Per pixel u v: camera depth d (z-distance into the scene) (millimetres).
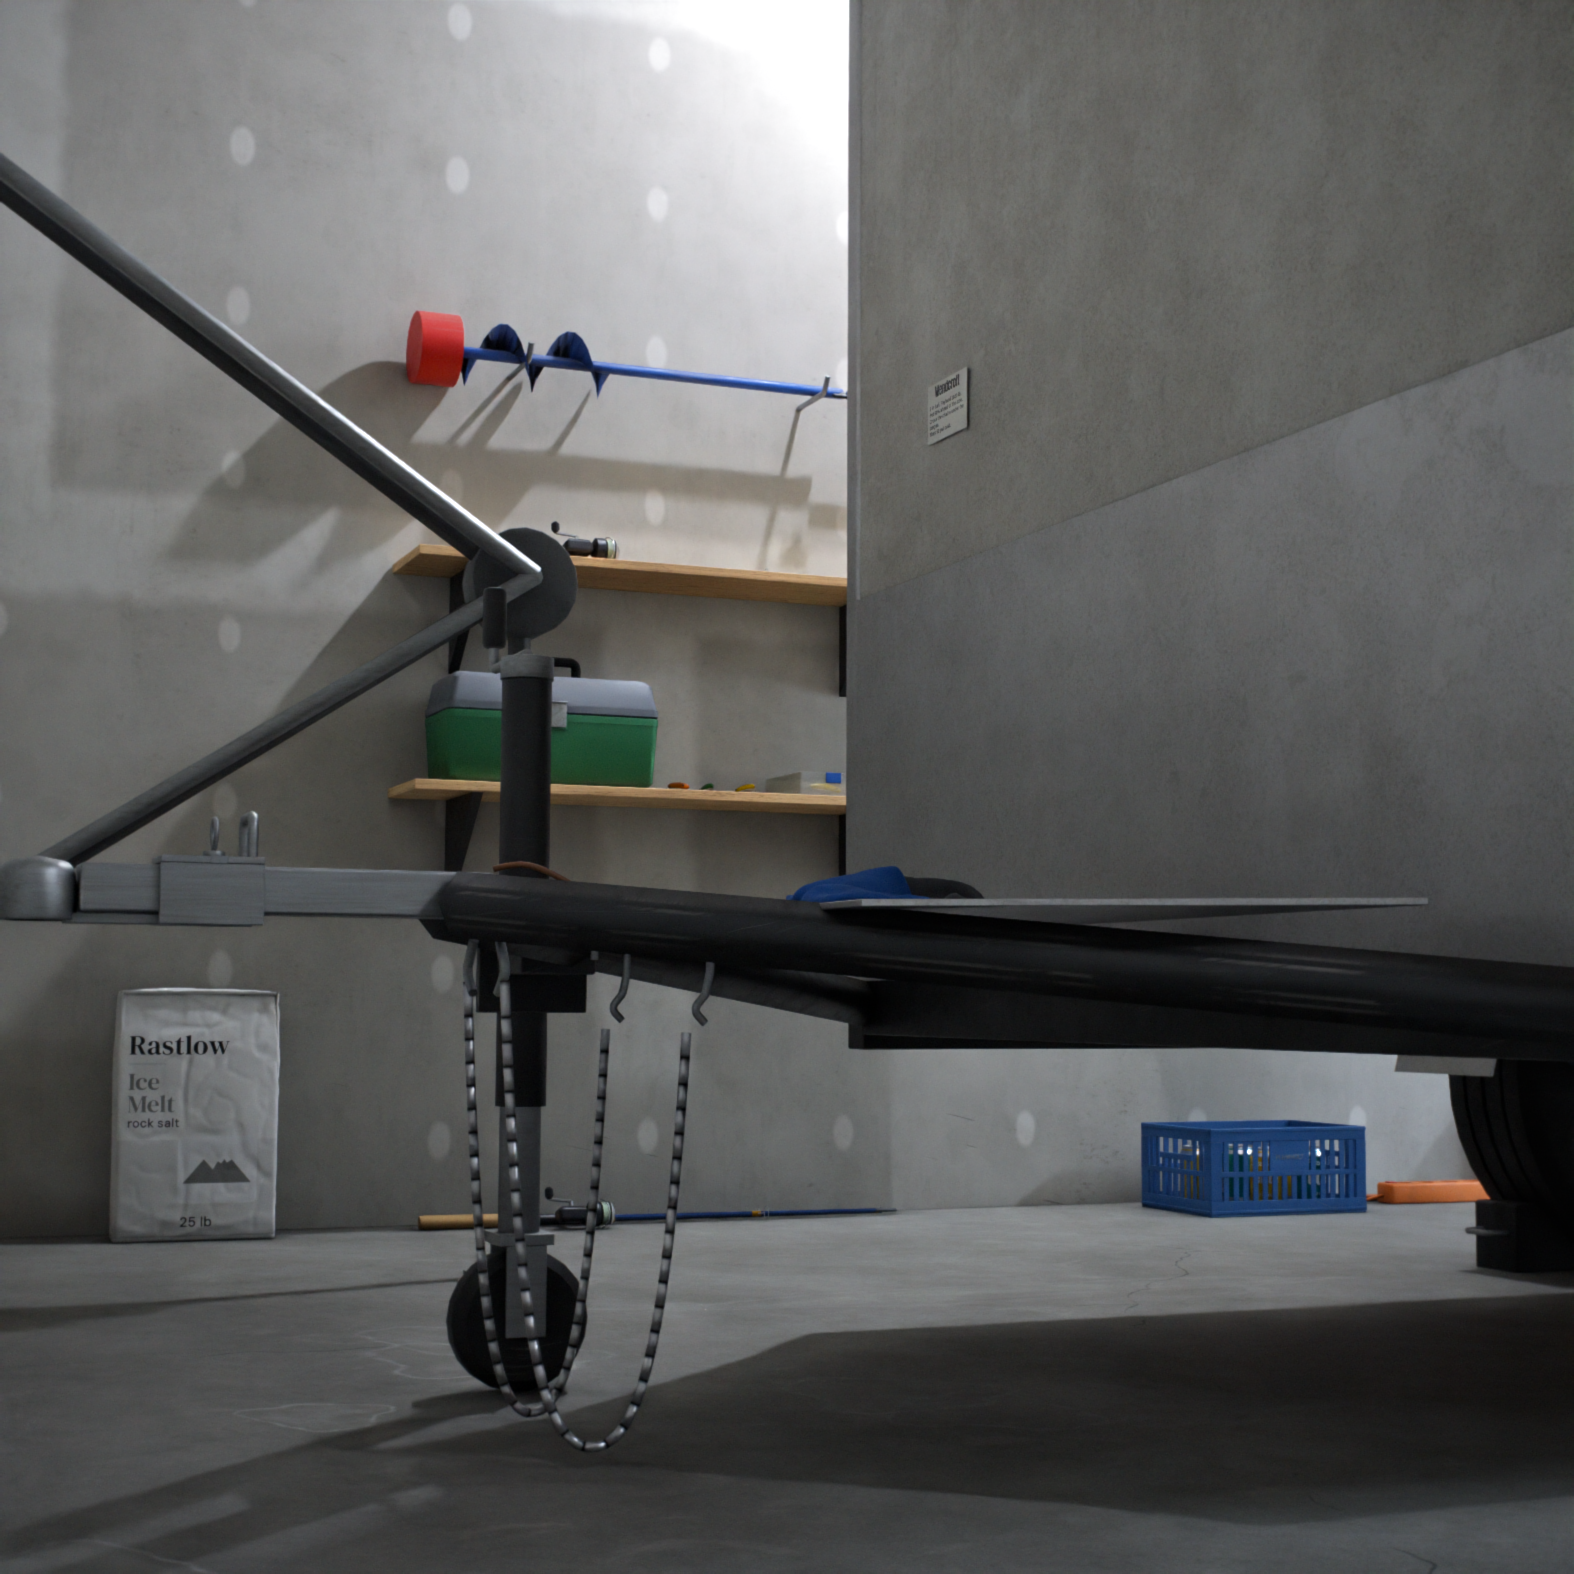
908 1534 1817
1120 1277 3515
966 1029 2789
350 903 2088
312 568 4296
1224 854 2280
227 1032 4001
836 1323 3001
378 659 3411
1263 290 2260
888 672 3030
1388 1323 3024
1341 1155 4611
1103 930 1907
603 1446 2058
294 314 4322
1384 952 1832
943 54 2955
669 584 4446
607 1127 4421
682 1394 2456
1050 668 2624
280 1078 4198
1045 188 2686
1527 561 1885
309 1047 4222
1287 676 2192
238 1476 2022
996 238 2797
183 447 4225
